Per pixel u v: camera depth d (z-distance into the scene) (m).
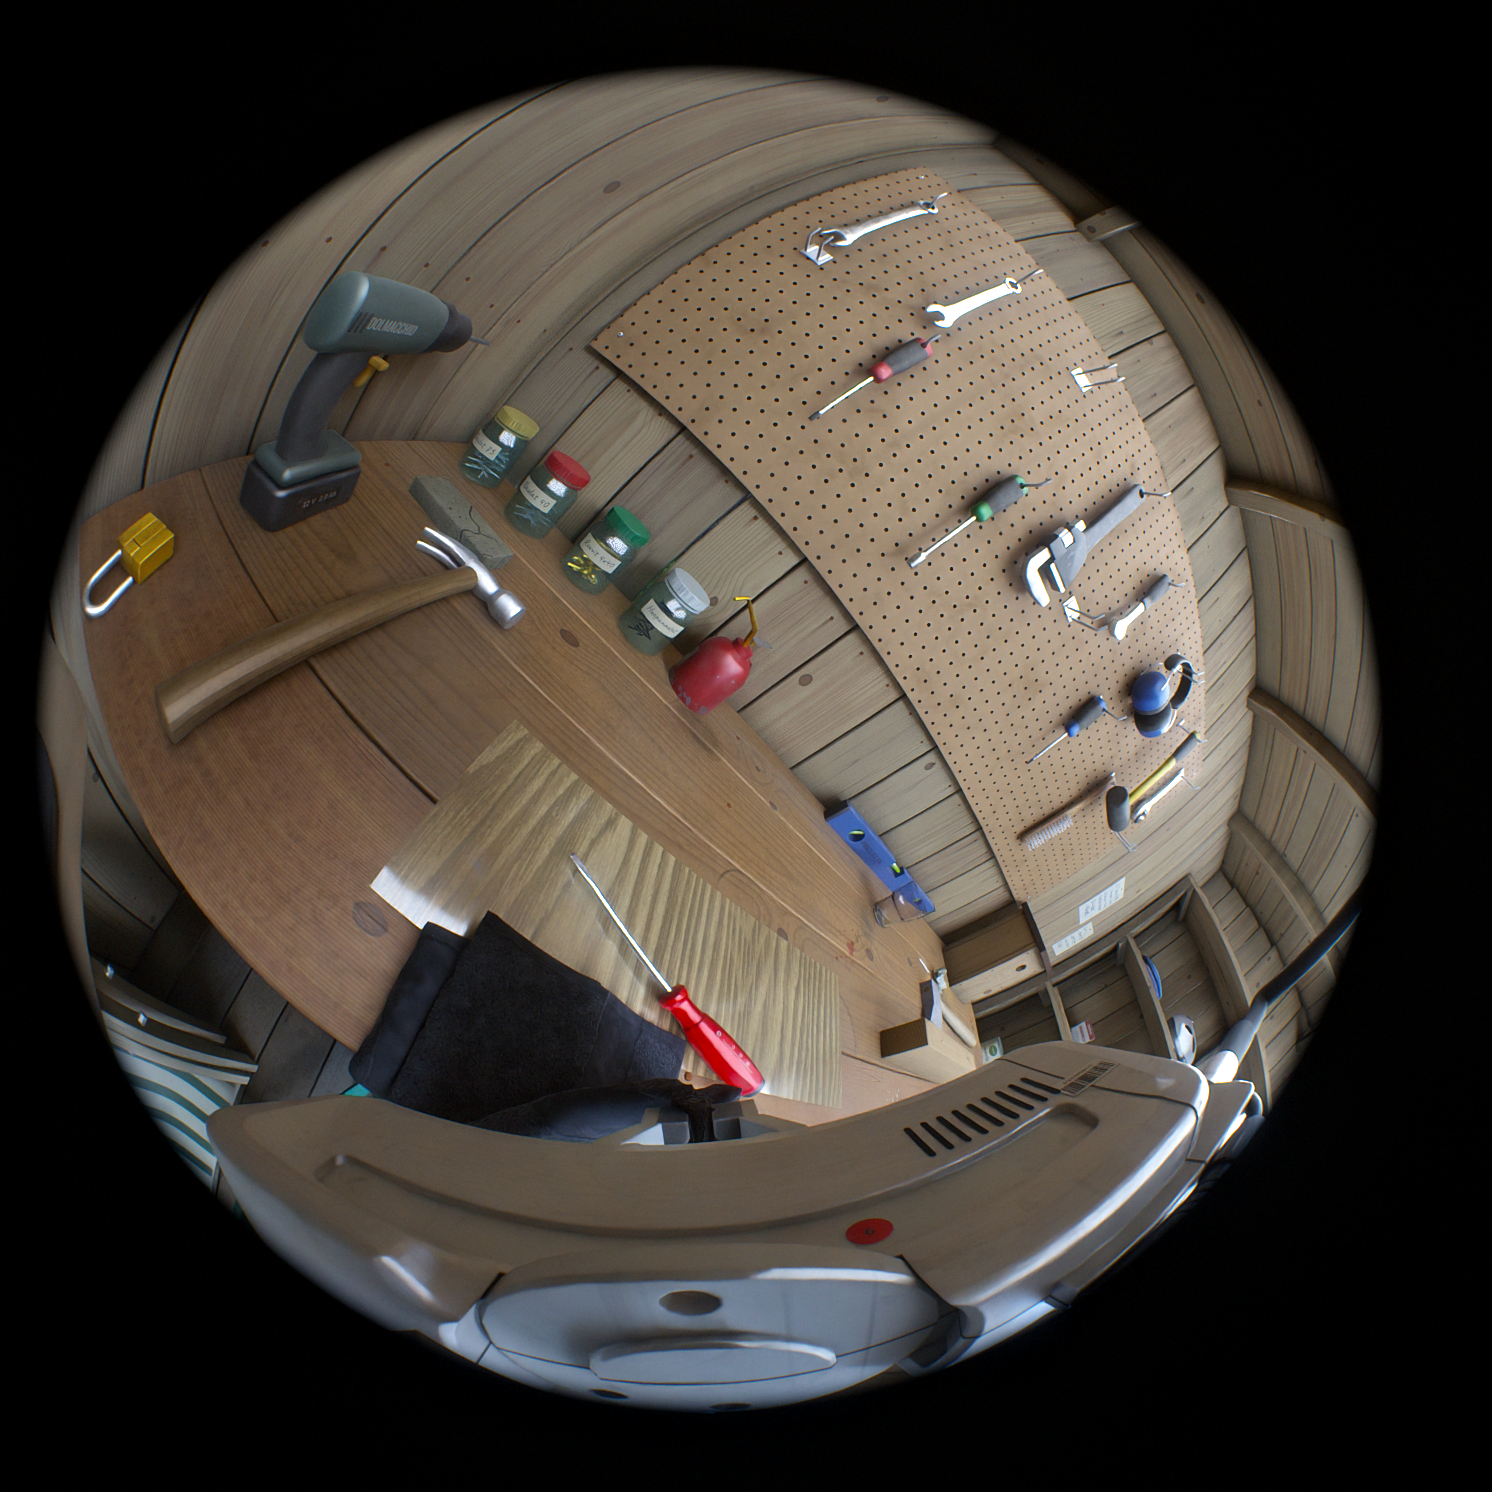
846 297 0.307
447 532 0.338
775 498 0.485
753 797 0.555
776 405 0.416
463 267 0.162
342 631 0.191
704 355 0.386
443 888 0.192
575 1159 0.054
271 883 0.112
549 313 0.327
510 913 0.217
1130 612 0.428
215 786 0.101
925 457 0.419
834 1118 0.292
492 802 0.251
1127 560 0.403
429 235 0.091
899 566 0.507
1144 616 0.439
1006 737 0.614
